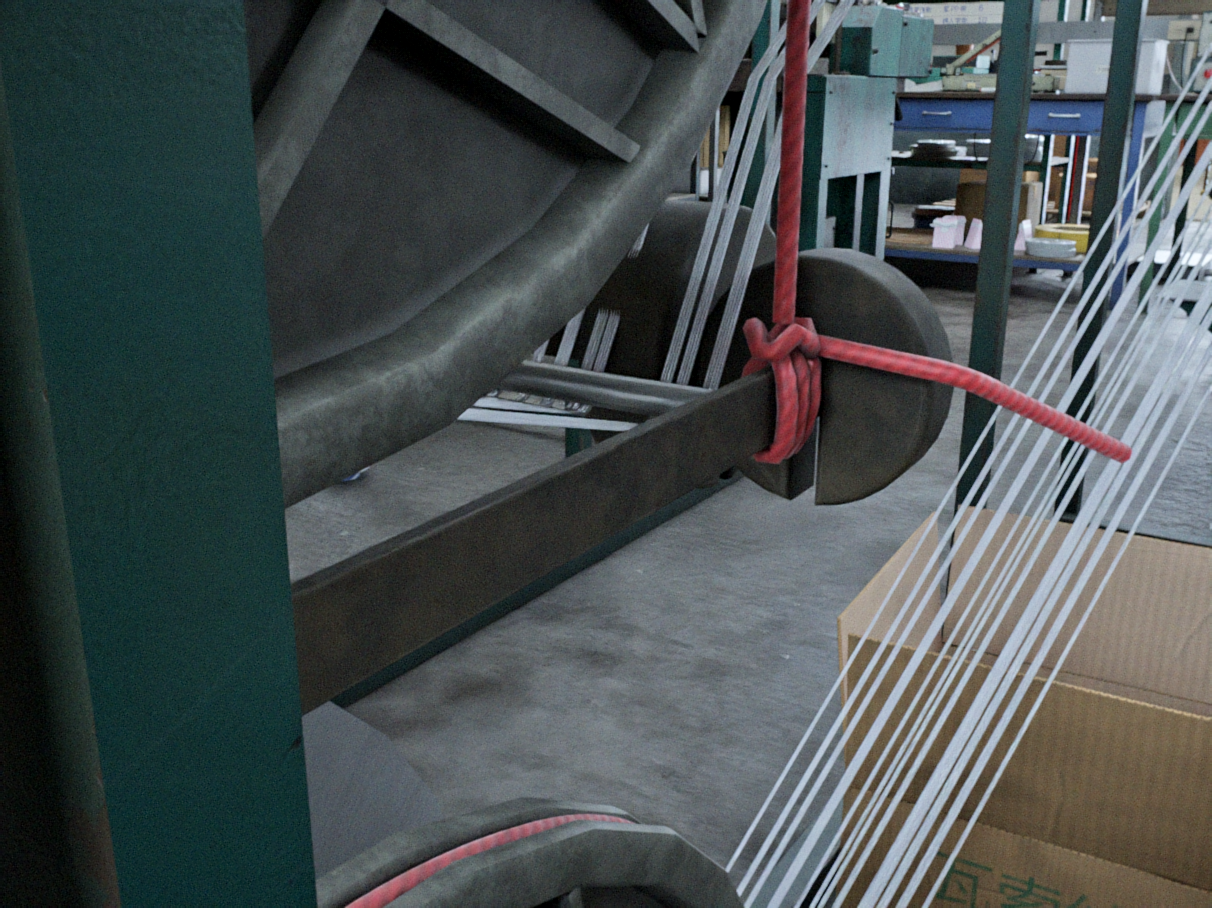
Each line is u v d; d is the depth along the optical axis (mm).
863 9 2952
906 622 1093
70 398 70
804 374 374
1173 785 814
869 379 386
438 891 250
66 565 73
